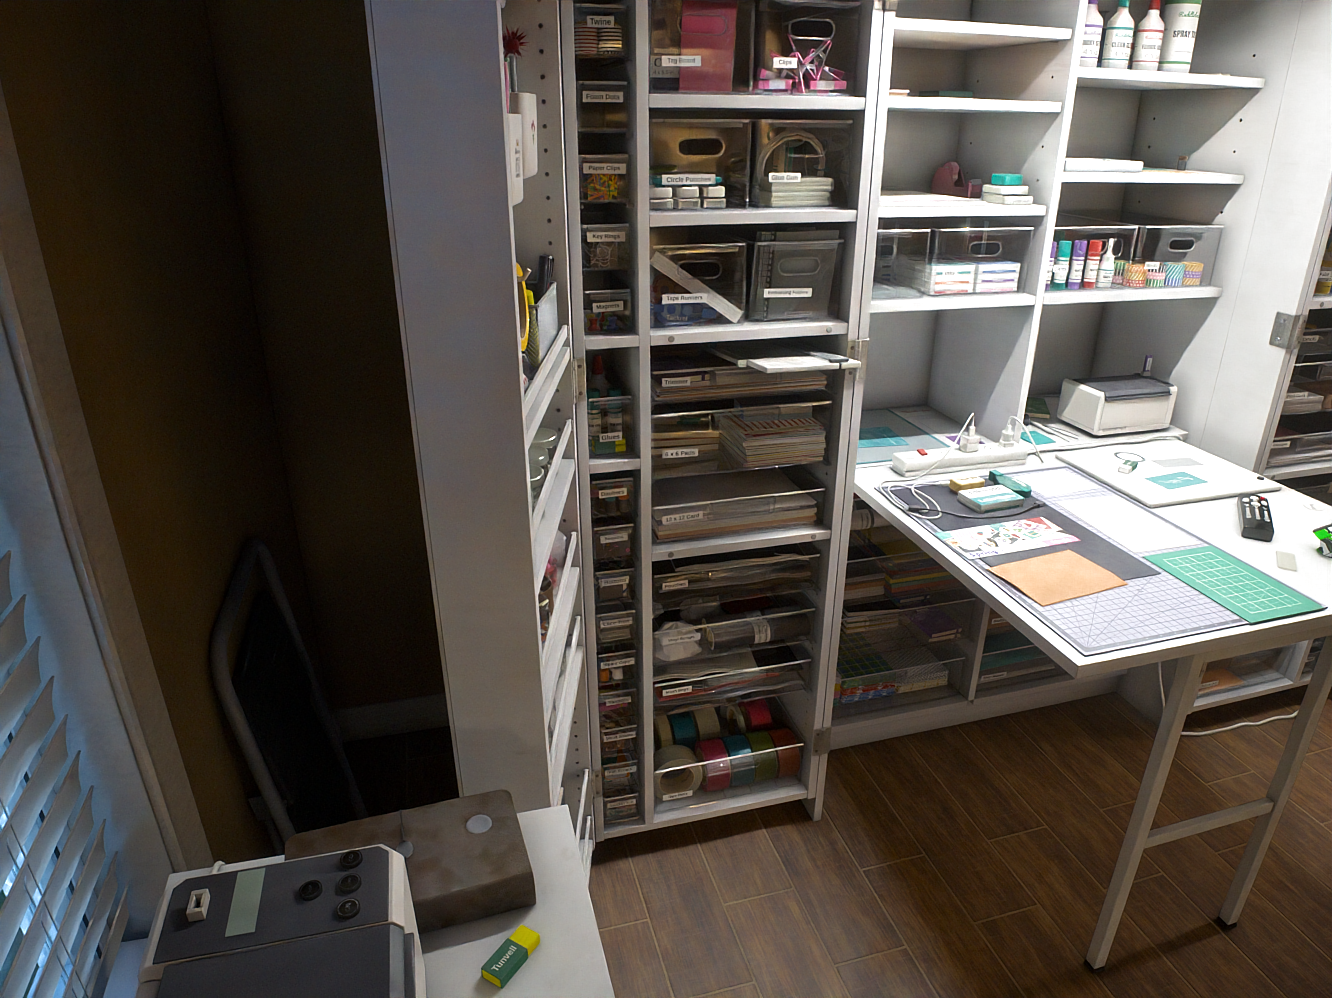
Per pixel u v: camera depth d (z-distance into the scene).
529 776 1.105
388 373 1.839
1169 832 1.436
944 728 2.201
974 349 1.979
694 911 1.686
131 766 0.852
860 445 1.911
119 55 1.010
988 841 1.849
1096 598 1.297
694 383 1.476
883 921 1.661
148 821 0.881
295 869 0.642
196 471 1.186
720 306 1.415
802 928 1.648
